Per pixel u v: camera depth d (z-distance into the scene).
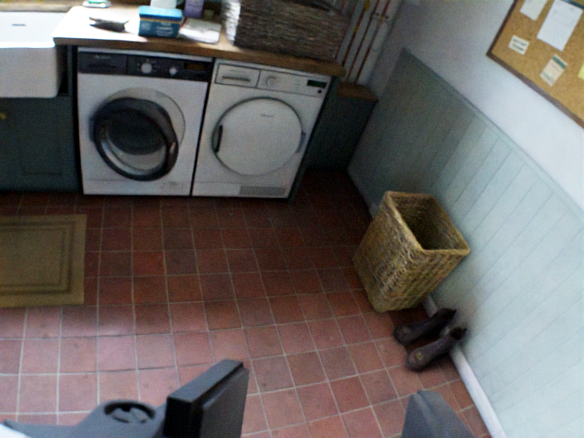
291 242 2.130
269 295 1.819
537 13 1.329
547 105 1.359
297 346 1.656
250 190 2.247
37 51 1.250
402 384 1.653
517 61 1.460
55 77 1.373
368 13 2.198
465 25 1.734
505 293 1.569
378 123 2.470
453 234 1.826
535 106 1.413
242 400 0.095
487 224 1.675
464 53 1.761
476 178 1.733
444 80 1.908
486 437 1.536
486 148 1.670
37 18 1.501
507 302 1.556
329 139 2.602
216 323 1.621
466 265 1.792
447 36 1.859
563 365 1.270
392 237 1.790
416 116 2.123
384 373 1.673
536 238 1.428
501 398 1.538
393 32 2.287
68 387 1.207
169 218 1.985
